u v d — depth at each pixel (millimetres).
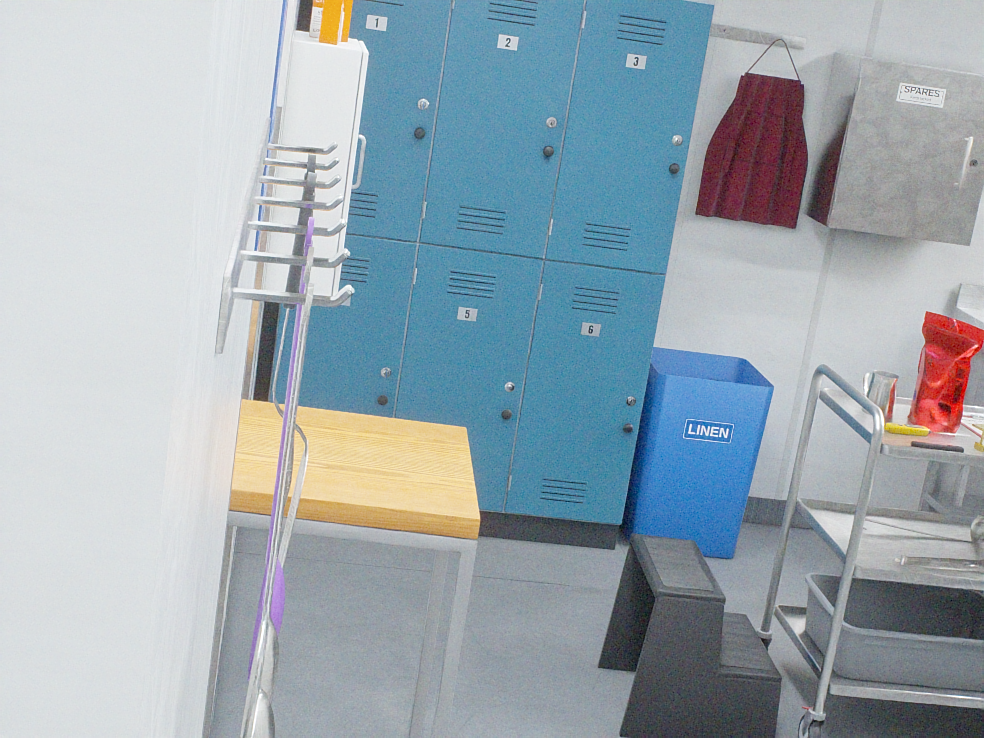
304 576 4719
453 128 4878
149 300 456
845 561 3949
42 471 466
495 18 4804
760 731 4039
